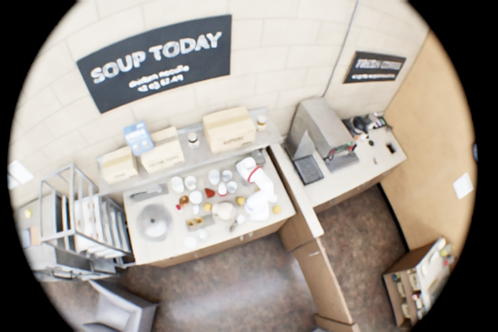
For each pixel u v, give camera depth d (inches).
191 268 93.47
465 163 50.63
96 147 50.00
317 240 66.09
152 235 65.64
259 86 56.04
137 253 62.52
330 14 39.33
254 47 44.04
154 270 91.00
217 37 37.99
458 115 49.42
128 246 72.83
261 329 80.06
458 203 56.88
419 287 64.12
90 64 29.84
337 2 35.92
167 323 78.07
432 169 73.29
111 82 36.20
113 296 58.80
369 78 66.46
